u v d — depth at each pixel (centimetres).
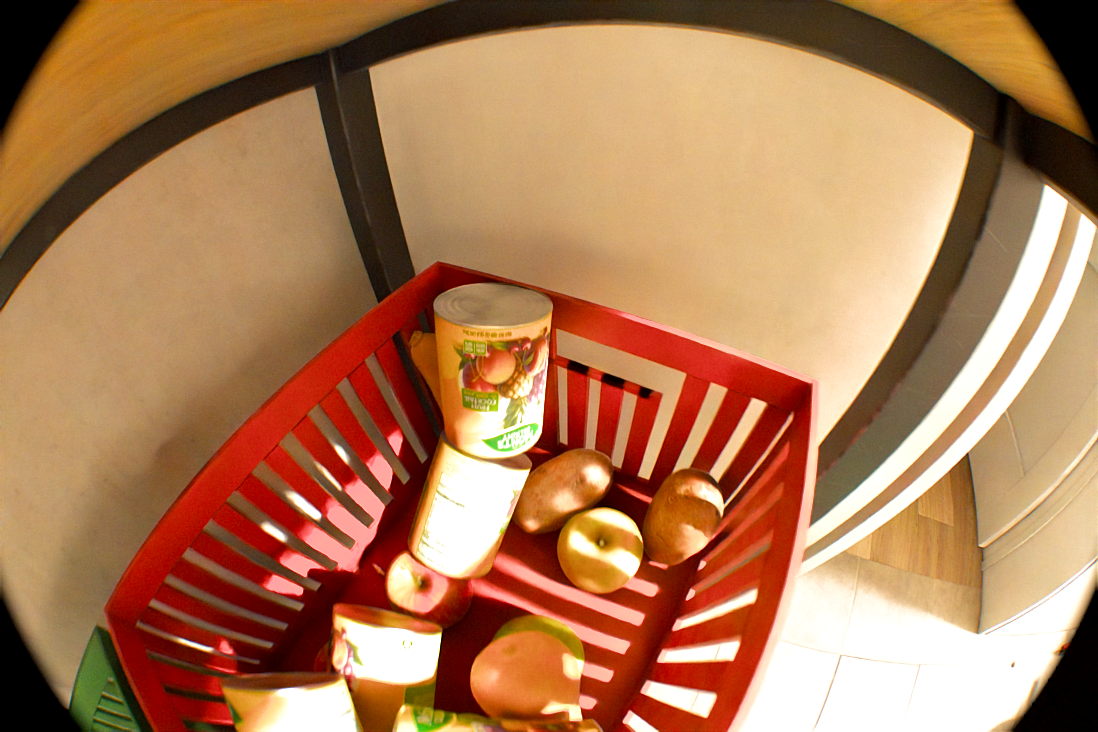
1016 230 5.8
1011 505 35.2
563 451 39.0
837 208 18.6
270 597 39.1
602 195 28.2
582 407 32.0
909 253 16.6
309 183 31.3
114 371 17.0
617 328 24.2
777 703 39.9
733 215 23.6
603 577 25.8
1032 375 38.0
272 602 21.5
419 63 26.3
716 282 27.9
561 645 18.0
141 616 9.3
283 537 40.9
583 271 34.5
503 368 21.7
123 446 18.5
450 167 33.7
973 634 26.7
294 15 8.7
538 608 28.8
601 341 25.7
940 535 53.0
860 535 35.1
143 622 9.2
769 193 21.0
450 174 34.3
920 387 14.2
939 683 23.5
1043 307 8.6
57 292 9.4
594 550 27.2
